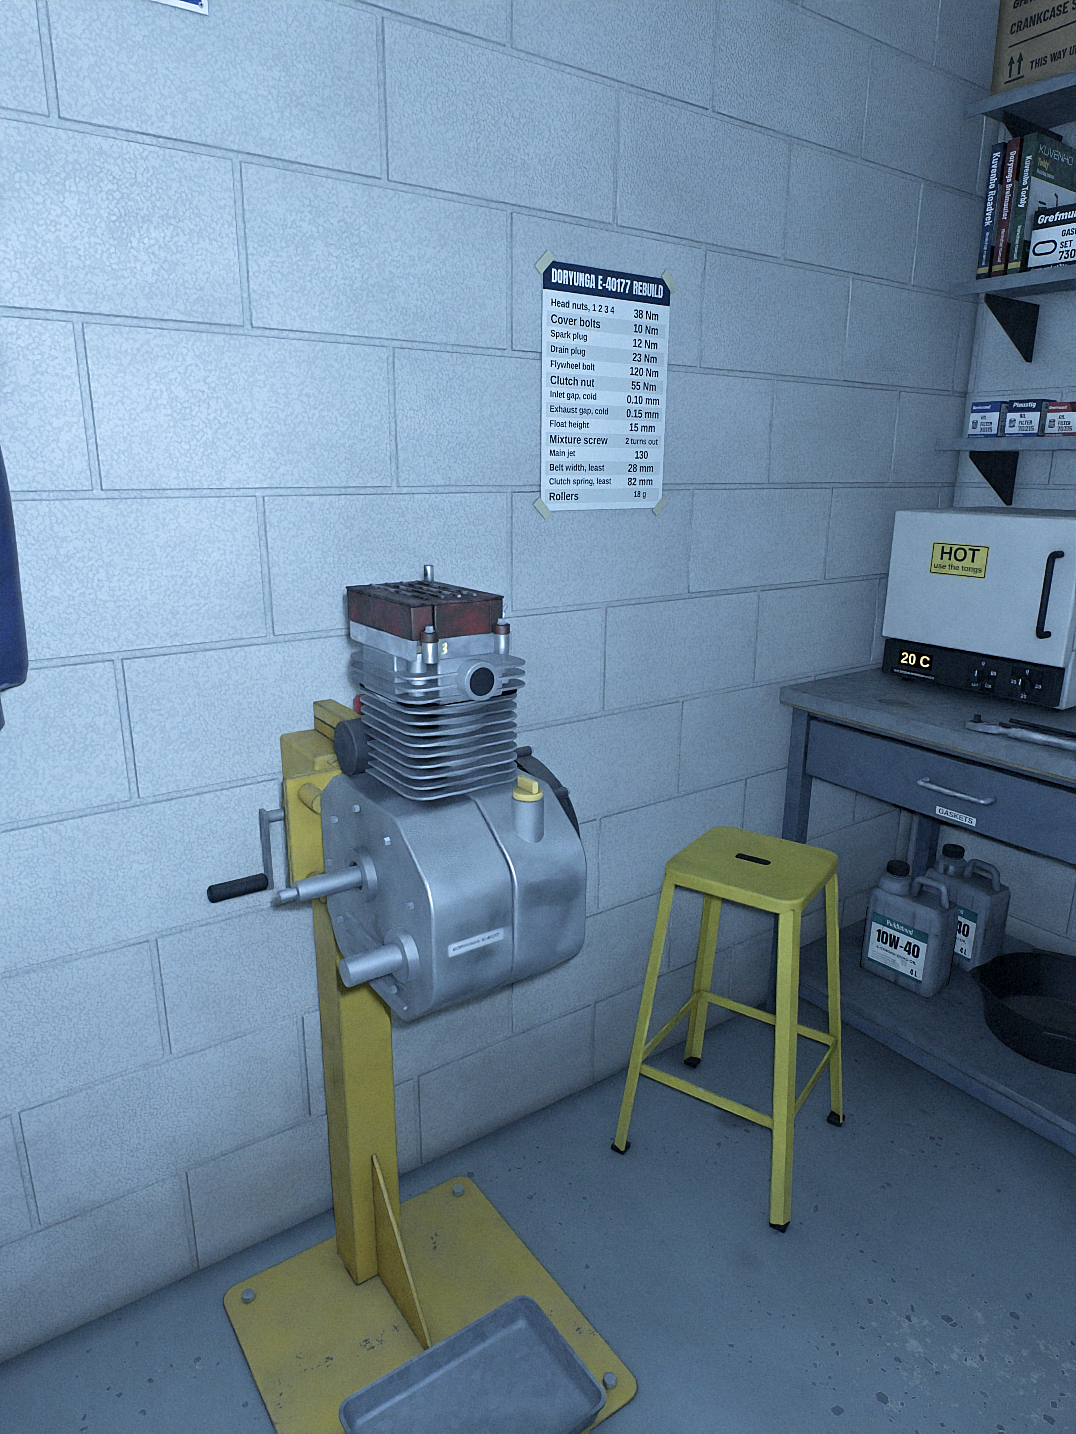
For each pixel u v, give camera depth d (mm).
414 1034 1749
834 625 2211
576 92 1489
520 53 1421
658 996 2149
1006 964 2106
